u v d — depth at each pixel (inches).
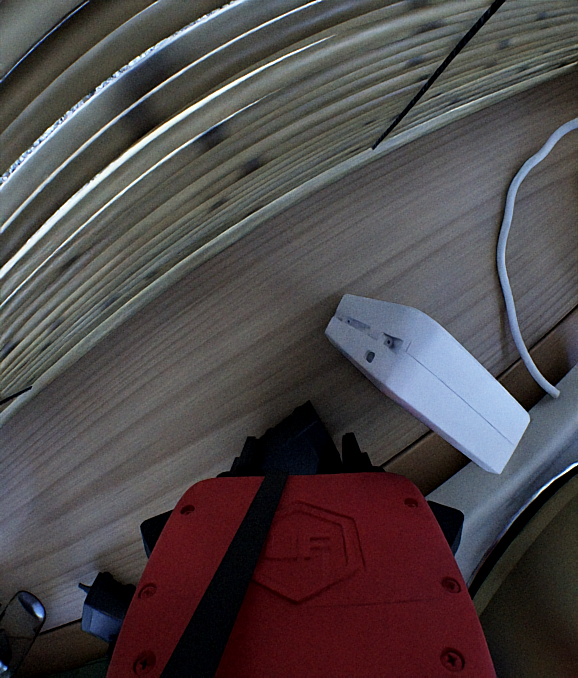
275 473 4.84
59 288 3.25
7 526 7.87
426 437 8.82
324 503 4.05
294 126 3.52
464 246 7.94
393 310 4.39
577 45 5.22
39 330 4.04
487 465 4.20
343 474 4.76
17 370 4.65
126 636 2.19
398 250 7.77
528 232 8.08
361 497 4.14
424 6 2.03
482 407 3.96
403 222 7.67
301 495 4.26
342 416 8.34
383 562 2.96
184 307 7.46
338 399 8.25
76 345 6.76
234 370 7.84
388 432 8.57
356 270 7.75
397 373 3.83
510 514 6.82
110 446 7.81
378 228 7.63
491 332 8.45
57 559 8.24
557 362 8.97
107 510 8.12
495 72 5.22
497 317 8.40
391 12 2.01
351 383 8.21
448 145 7.44
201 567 3.00
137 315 7.36
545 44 4.08
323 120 3.61
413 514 3.71
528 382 8.92
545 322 8.65
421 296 8.04
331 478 4.67
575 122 6.62
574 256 8.41
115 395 7.61
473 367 3.84
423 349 3.74
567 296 8.61
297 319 7.80
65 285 3.47
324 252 7.60
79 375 7.42
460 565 6.89
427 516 3.67
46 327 4.08
